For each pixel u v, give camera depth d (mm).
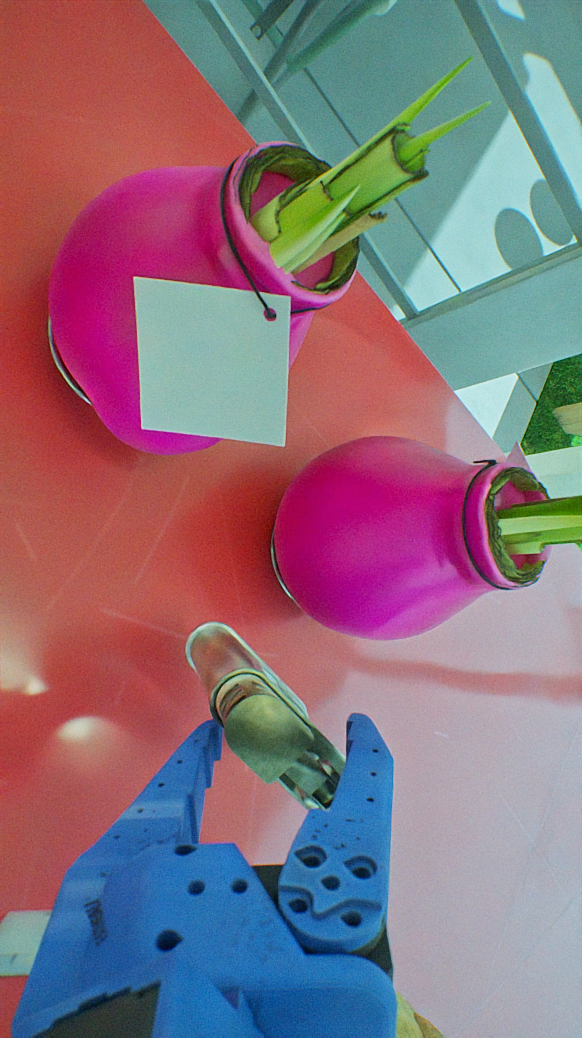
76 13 258
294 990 106
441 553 223
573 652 436
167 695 255
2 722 218
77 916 127
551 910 394
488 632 382
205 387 191
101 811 235
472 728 365
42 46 248
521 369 547
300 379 311
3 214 233
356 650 317
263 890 122
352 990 106
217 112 296
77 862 141
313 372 317
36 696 225
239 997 103
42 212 242
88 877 135
